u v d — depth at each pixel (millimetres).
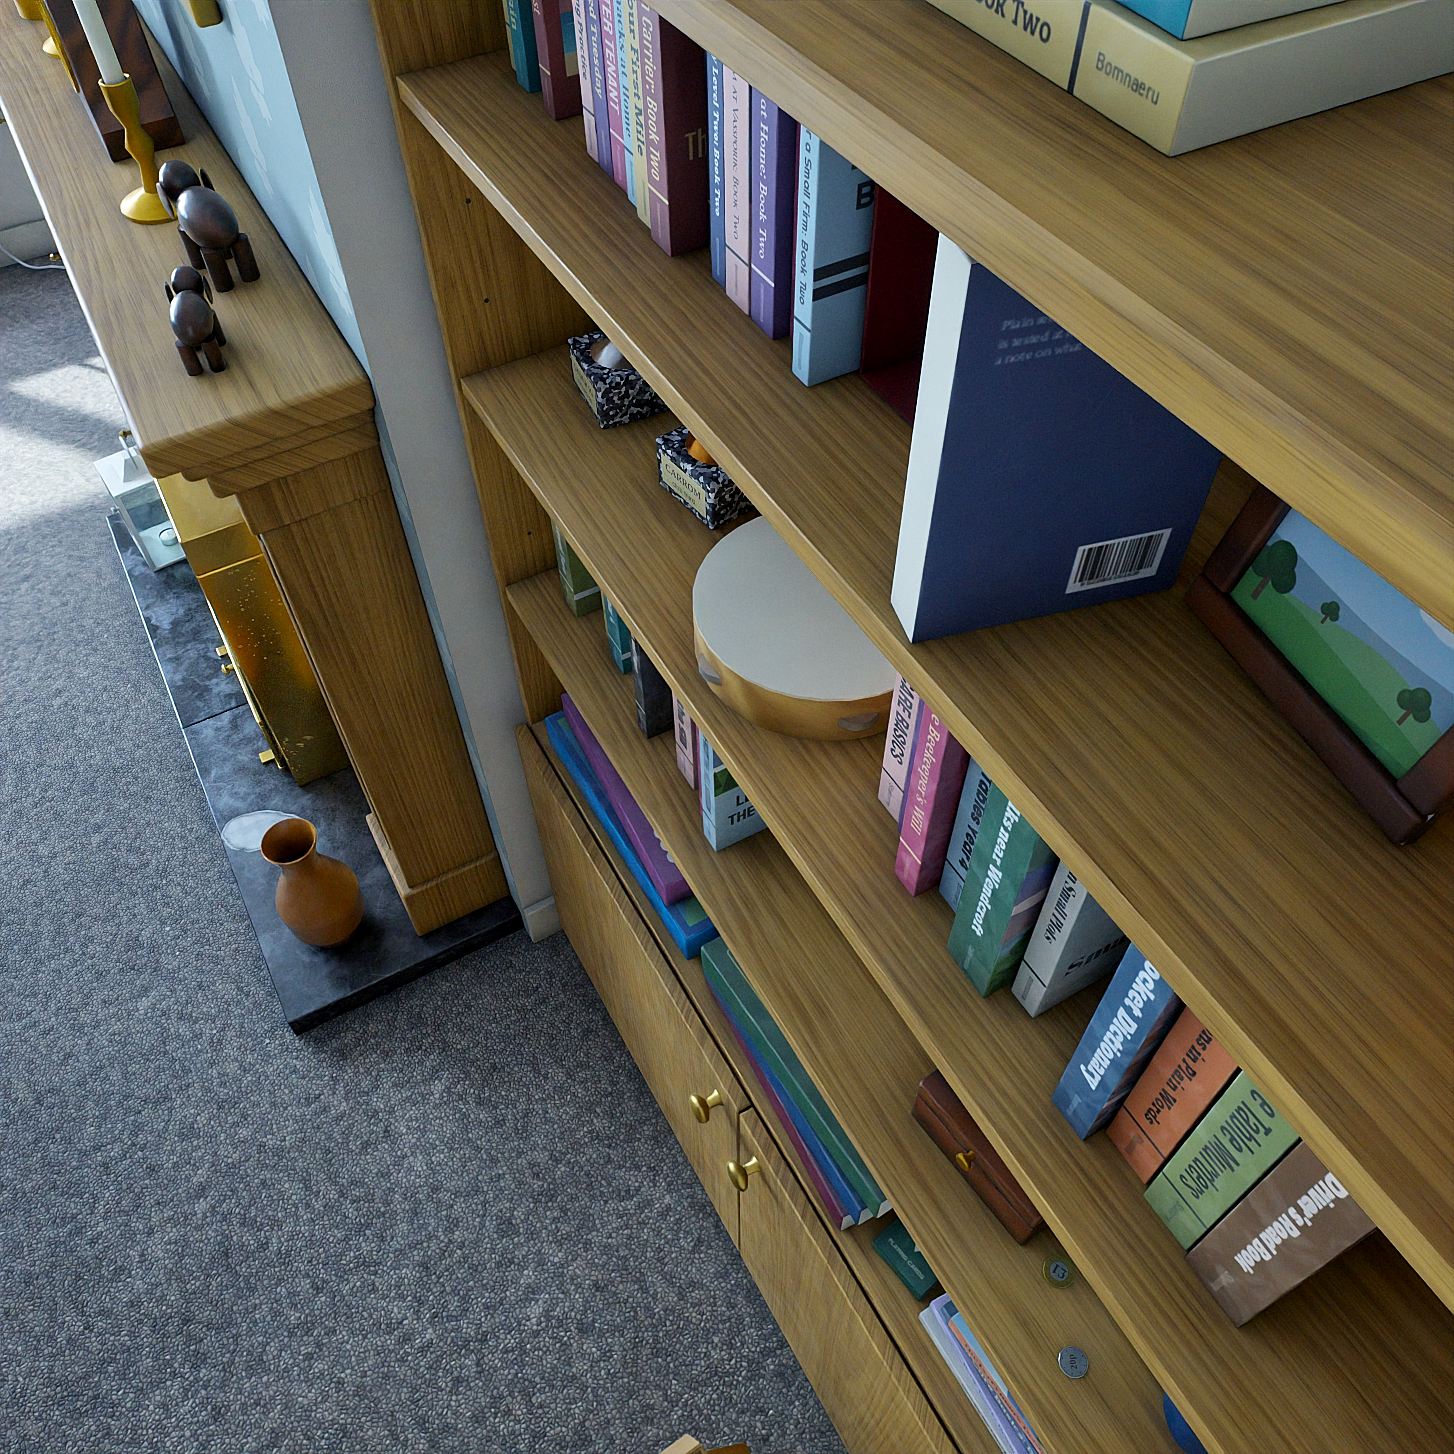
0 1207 1798
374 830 1987
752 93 630
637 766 1226
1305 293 305
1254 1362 632
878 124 368
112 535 2628
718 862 1154
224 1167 1830
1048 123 361
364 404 1215
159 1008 1993
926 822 740
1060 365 463
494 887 2016
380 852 2052
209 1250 1756
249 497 1286
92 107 1439
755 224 682
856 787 863
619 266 774
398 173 1062
